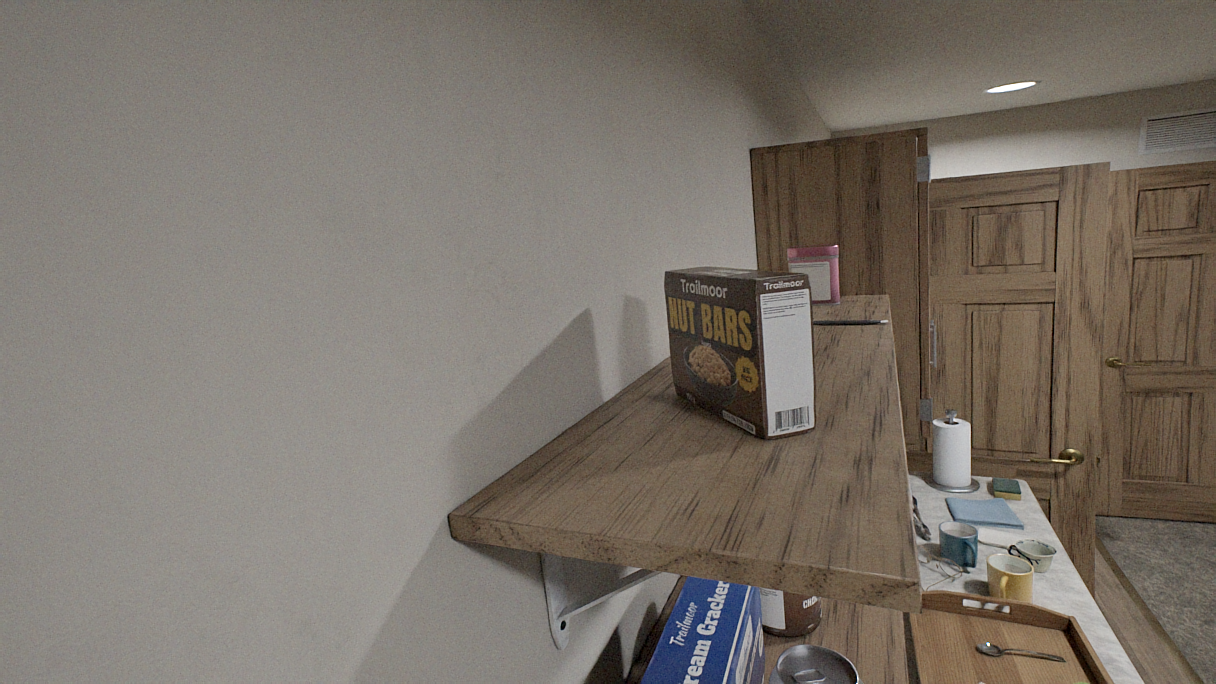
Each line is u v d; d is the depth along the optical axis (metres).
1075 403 1.926
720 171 0.996
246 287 0.248
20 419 0.184
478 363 0.389
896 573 0.264
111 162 0.206
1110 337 2.975
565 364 0.495
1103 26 1.680
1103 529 3.043
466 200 0.381
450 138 0.368
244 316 0.247
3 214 0.182
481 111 0.398
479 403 0.389
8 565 0.182
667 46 0.757
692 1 0.866
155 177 0.218
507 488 0.384
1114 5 1.500
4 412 0.181
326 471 0.281
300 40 0.274
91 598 0.200
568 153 0.508
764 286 0.409
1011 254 1.910
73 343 0.195
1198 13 1.664
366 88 0.308
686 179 0.818
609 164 0.585
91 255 0.200
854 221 1.180
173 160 0.224
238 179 0.246
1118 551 2.858
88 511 0.199
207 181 0.234
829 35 1.512
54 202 0.192
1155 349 2.943
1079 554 2.017
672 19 0.778
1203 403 2.942
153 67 0.219
